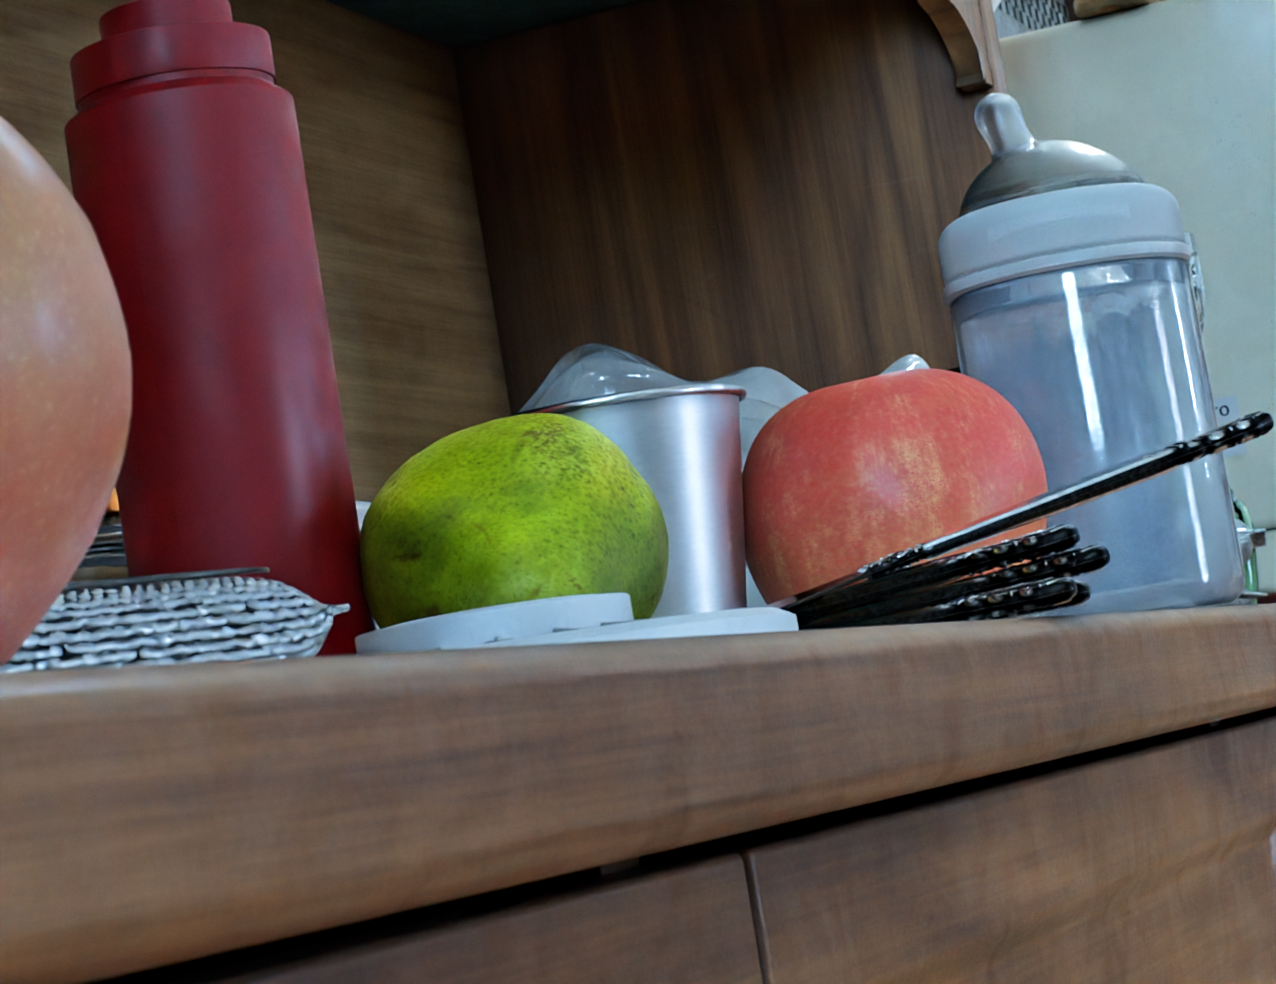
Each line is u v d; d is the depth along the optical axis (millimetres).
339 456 743
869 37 1580
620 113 1625
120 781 301
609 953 463
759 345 1596
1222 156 1811
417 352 1546
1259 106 1804
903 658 552
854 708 521
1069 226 883
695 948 495
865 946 574
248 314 730
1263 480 1798
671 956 485
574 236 1632
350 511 744
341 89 1520
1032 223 885
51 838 288
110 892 296
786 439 842
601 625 583
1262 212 1802
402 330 1535
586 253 1630
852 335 1579
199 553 723
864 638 537
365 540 731
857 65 1582
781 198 1594
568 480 715
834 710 510
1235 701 832
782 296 1593
